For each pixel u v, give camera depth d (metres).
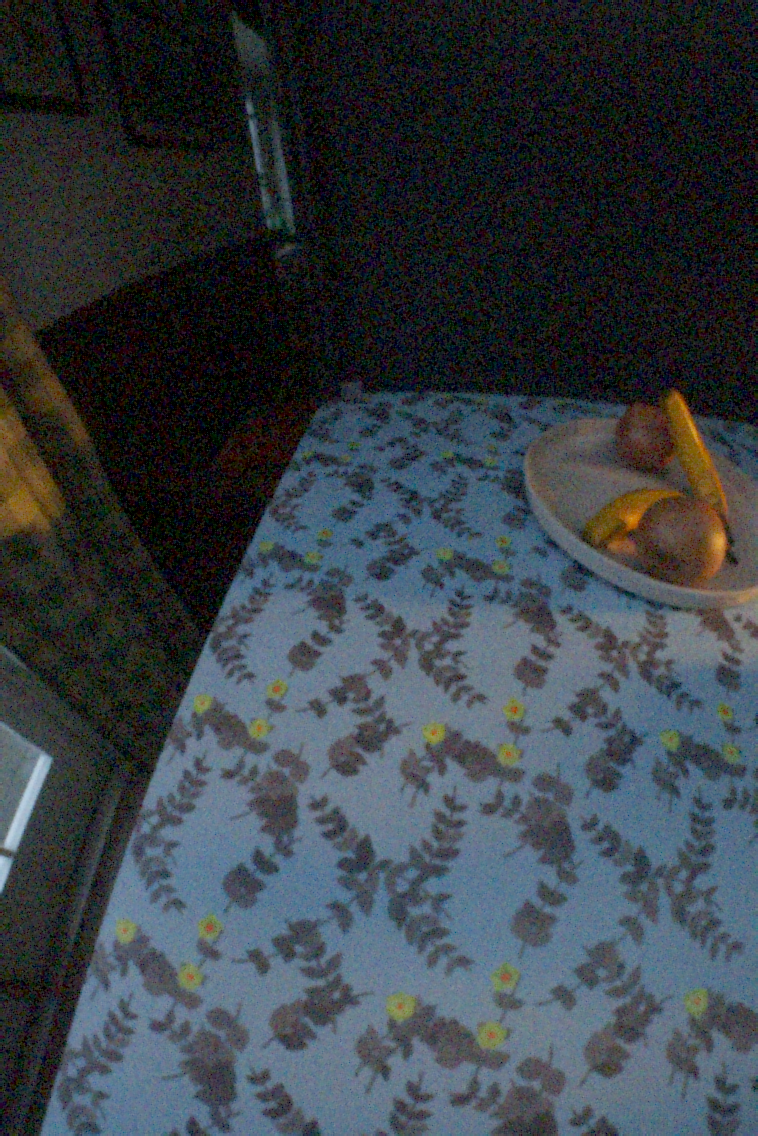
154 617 0.942
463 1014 0.155
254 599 0.360
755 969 0.132
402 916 0.195
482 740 0.260
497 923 0.186
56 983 0.685
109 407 0.817
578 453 0.448
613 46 0.225
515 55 0.258
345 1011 0.162
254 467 0.790
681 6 0.177
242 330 1.413
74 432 0.619
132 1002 0.163
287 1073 0.140
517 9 0.221
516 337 0.512
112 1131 0.112
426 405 0.568
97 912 0.825
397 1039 0.150
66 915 0.809
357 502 0.434
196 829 0.236
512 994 0.158
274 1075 0.139
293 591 0.362
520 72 0.271
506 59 0.263
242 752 0.270
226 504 1.117
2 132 0.404
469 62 0.273
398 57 0.280
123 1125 0.115
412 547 0.382
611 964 0.158
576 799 0.225
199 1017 0.160
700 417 0.515
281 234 1.937
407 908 0.198
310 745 0.270
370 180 0.394
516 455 0.467
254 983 0.174
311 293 0.489
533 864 0.204
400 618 0.332
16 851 0.723
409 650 0.312
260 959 0.183
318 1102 0.129
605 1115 0.106
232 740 0.277
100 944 0.185
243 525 1.048
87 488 0.675
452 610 0.332
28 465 0.518
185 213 1.006
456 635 0.316
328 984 0.173
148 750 0.941
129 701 0.828
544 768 0.241
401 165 0.376
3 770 1.099
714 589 0.302
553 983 0.158
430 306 0.504
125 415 0.870
